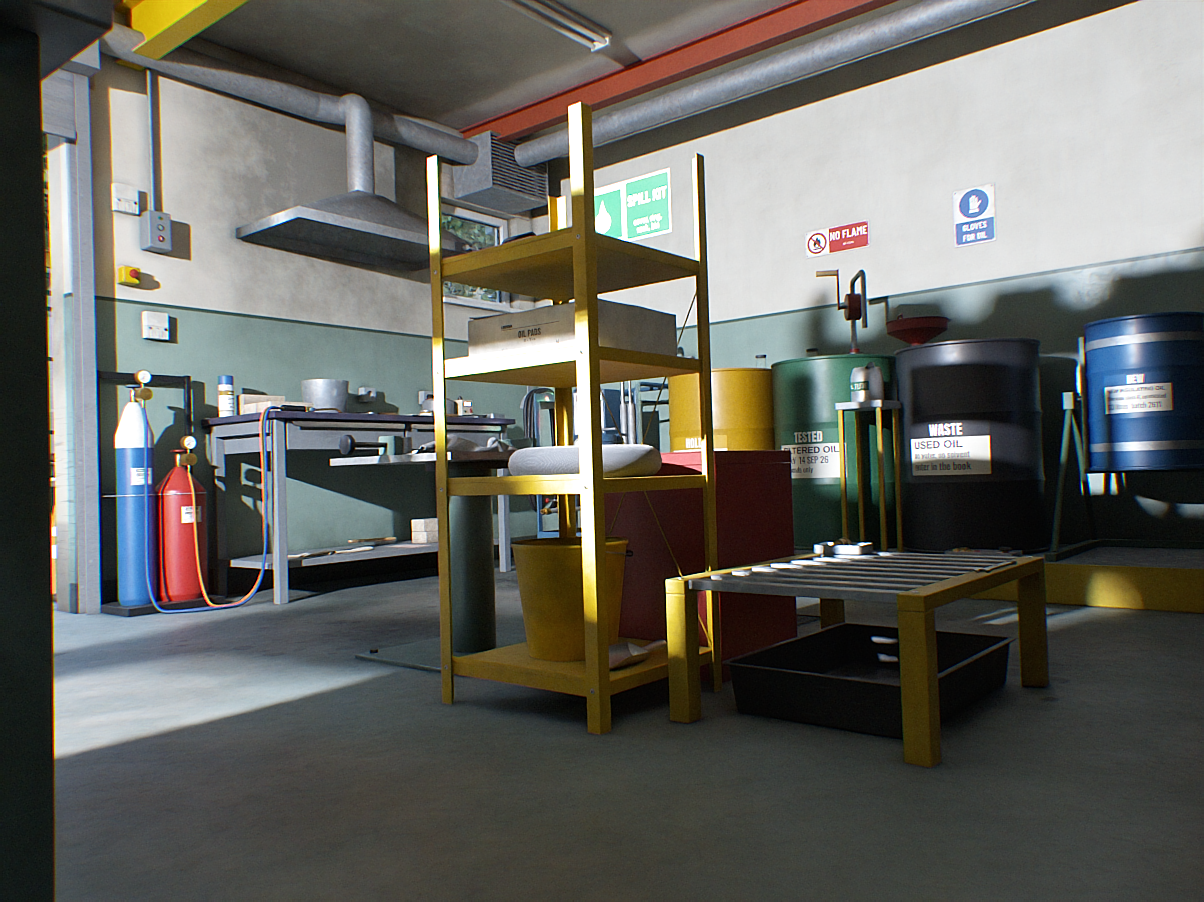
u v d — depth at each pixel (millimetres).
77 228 4068
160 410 4317
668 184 2324
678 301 5527
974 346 3781
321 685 2433
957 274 4484
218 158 4586
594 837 1361
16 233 605
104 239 4160
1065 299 4183
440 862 1292
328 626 3416
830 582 1854
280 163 4846
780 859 1266
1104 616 3125
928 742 1626
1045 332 4235
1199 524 3865
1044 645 2187
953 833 1340
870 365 3943
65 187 4062
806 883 1192
